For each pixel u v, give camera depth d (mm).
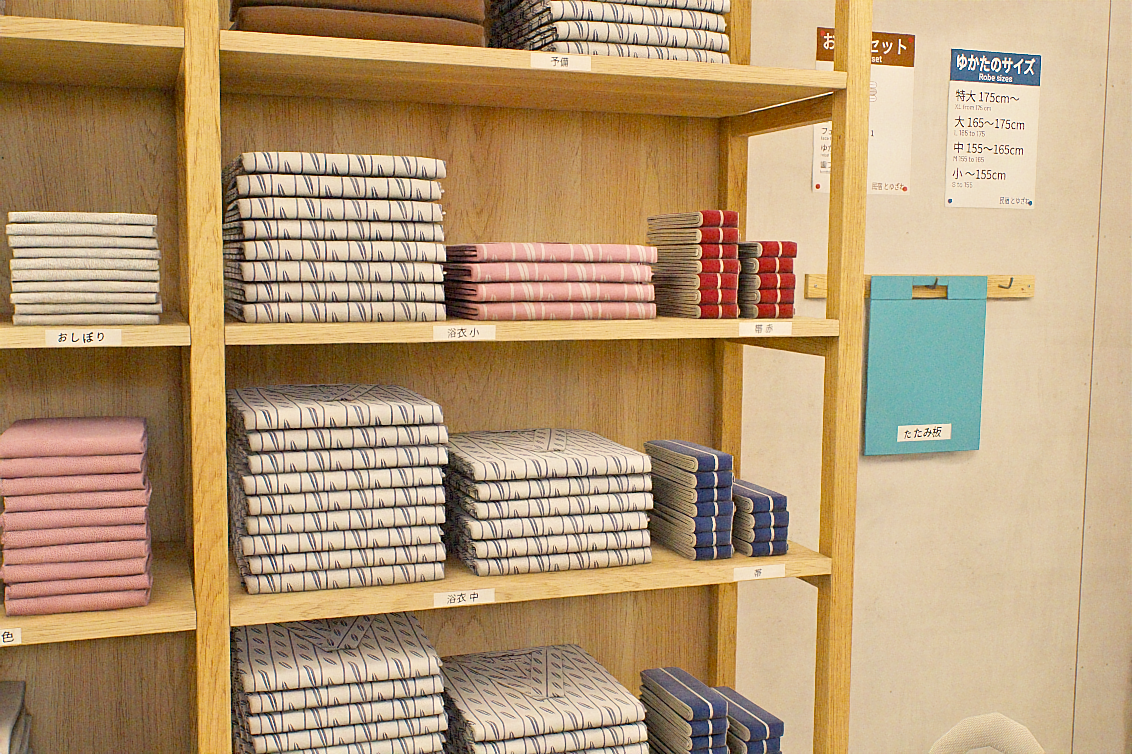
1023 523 2467
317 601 1583
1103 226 2462
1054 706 2539
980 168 2349
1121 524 2551
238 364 1921
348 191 1585
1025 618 2492
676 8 1724
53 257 1473
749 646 2285
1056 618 2518
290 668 1634
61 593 1514
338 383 1976
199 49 1471
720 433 2178
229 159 1887
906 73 2275
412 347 2010
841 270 1792
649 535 1779
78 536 1507
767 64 2182
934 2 2283
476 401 2055
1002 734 770
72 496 1503
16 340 1435
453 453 1790
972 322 2344
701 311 1769
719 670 2217
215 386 1515
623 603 2181
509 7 1860
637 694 2207
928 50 2289
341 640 1744
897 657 2397
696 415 2193
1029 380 2438
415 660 1678
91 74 1691
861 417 2317
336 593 1619
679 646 2226
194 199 1485
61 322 1484
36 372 1826
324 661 1664
